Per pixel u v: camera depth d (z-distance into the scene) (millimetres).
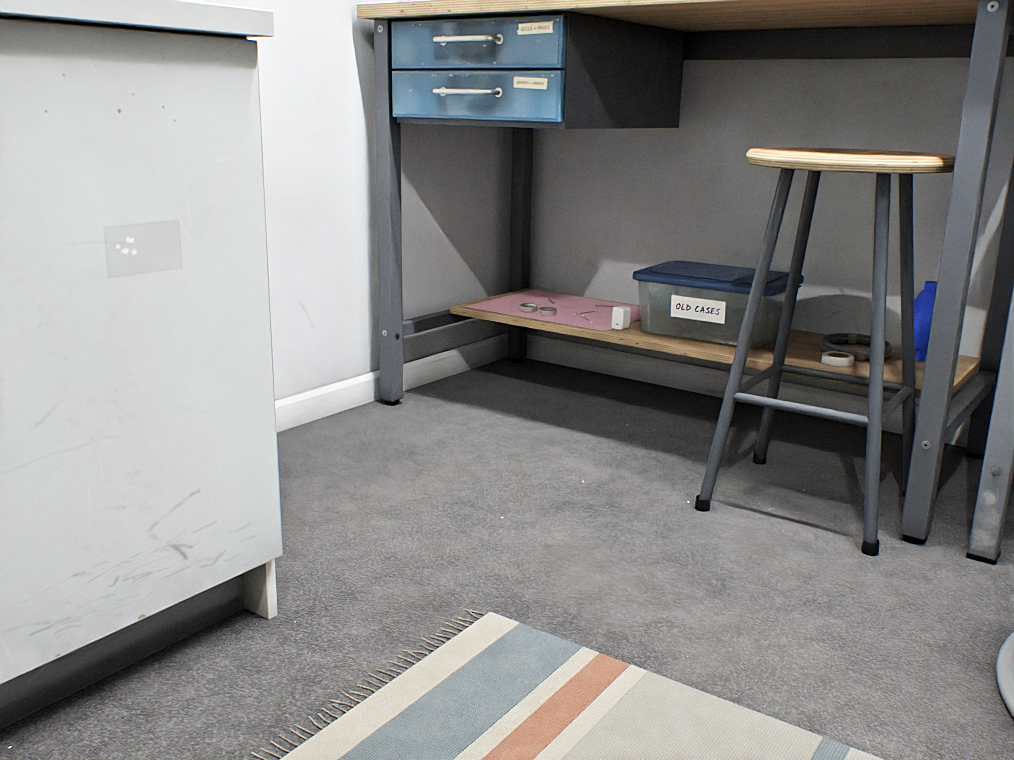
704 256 2319
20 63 887
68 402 988
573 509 1683
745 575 1458
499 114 1872
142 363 1050
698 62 2224
